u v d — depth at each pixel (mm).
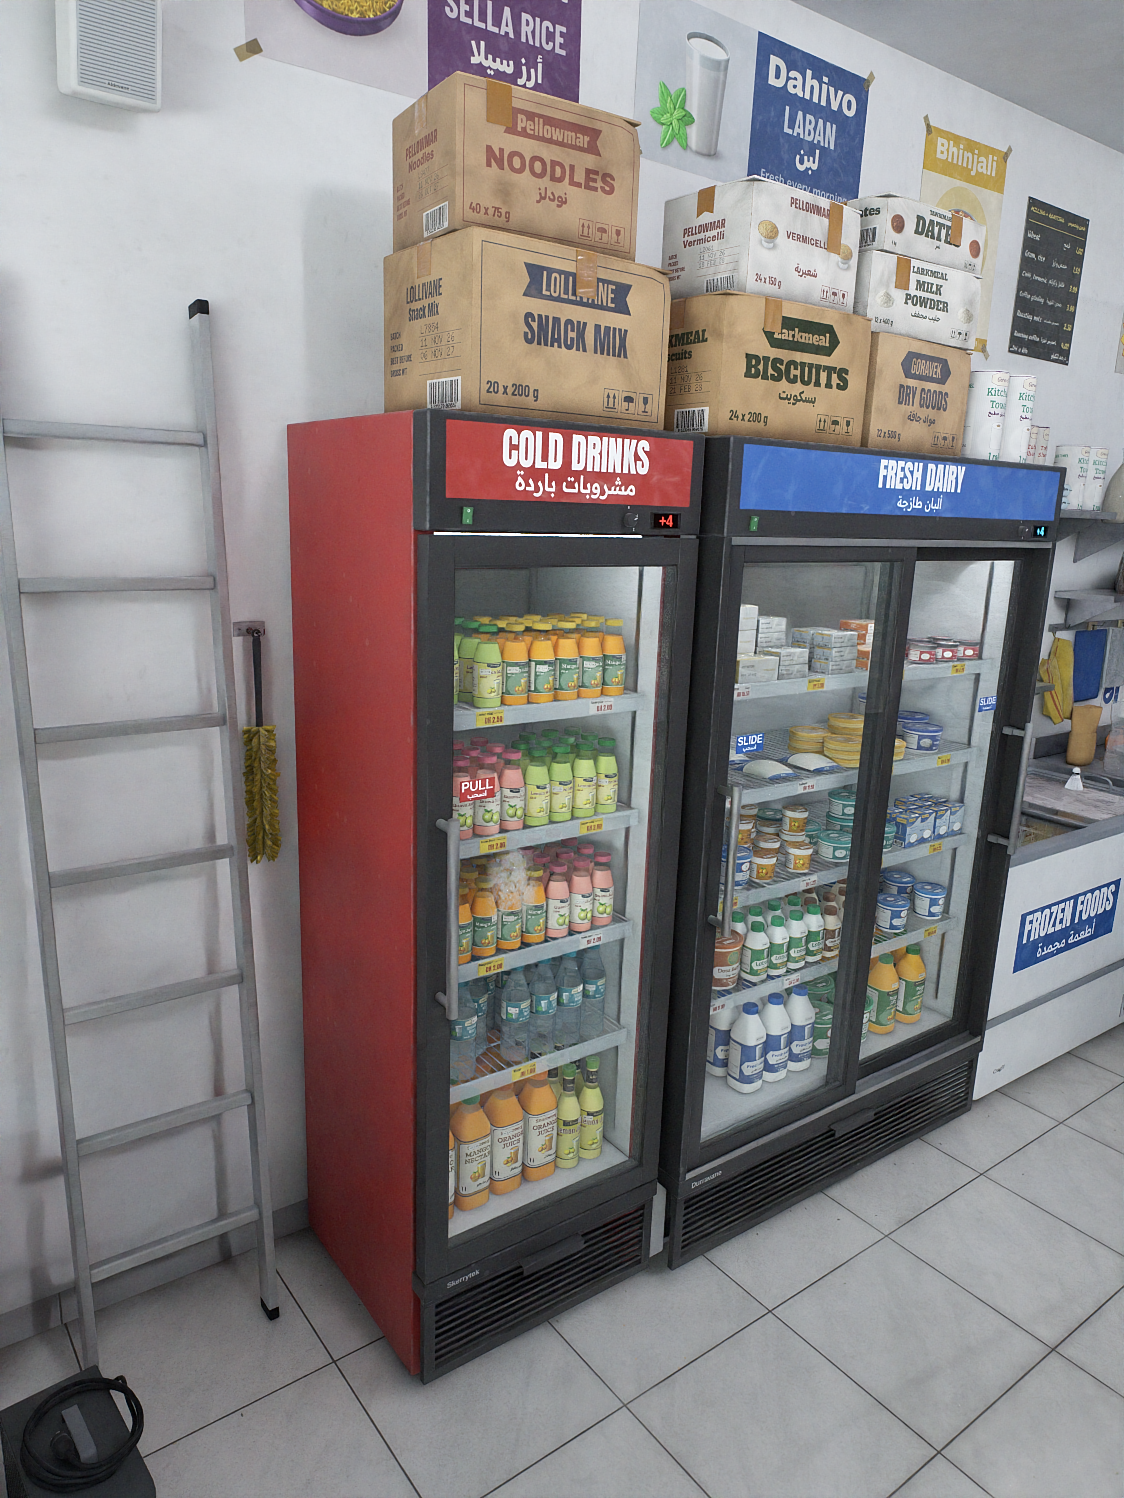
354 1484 1944
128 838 2153
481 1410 2112
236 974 2183
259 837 2247
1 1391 2117
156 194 1931
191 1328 2293
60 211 1847
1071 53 2950
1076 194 3618
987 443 2608
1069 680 4140
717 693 2115
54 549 1956
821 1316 2392
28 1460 1628
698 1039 2328
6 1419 1716
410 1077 1984
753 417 2101
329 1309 2361
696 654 2138
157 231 1945
